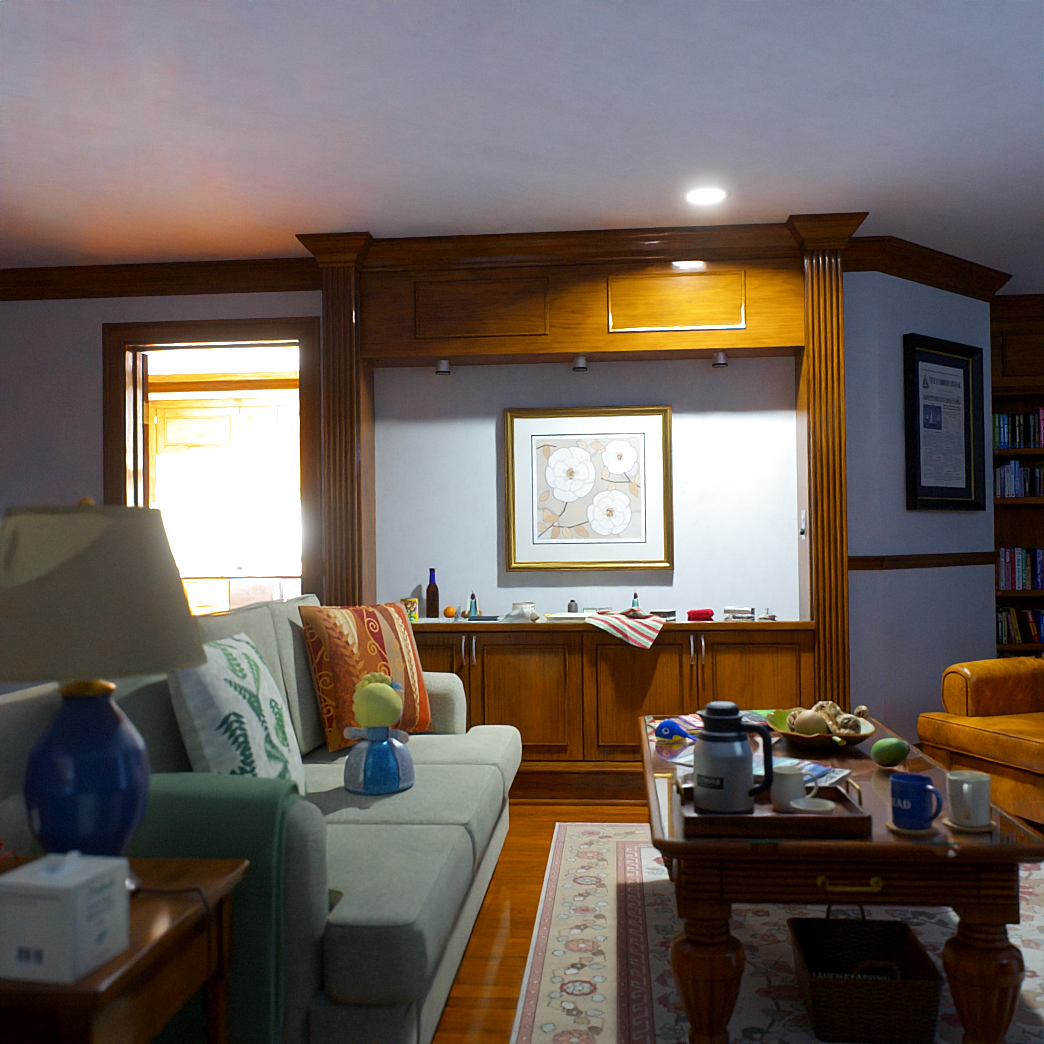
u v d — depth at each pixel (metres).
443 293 4.585
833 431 4.335
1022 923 2.969
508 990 2.586
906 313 4.842
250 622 2.866
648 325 4.505
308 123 3.274
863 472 4.677
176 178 3.751
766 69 2.938
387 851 2.138
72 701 1.508
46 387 5.016
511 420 4.787
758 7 2.593
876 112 3.247
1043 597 6.073
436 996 2.158
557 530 4.771
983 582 5.263
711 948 2.089
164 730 2.165
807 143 3.496
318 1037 1.802
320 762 3.117
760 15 2.633
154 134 3.346
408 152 3.530
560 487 4.772
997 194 4.048
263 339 4.917
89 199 3.967
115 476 4.965
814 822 2.066
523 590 4.803
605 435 4.756
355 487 4.502
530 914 3.108
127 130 3.311
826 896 2.065
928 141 3.492
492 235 4.481
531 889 3.330
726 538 4.726
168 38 2.712
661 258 4.495
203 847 1.771
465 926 2.573
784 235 4.403
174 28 2.660
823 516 4.335
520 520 4.784
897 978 2.245
